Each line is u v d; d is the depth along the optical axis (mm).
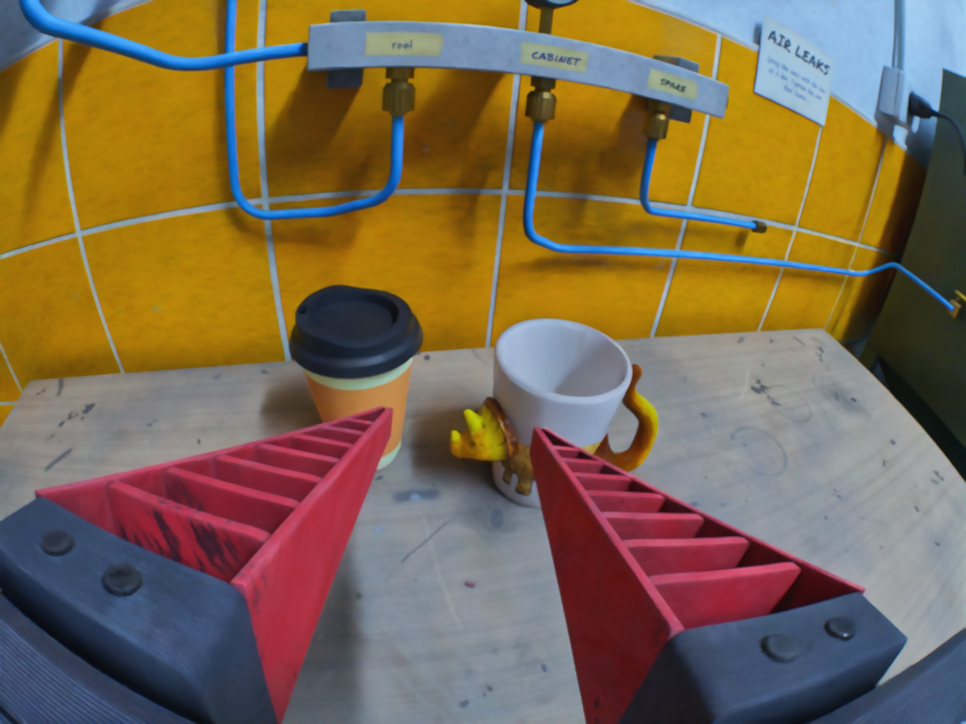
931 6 236
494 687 186
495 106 326
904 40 281
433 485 299
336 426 102
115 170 265
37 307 300
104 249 300
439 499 289
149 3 190
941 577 193
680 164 388
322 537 62
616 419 367
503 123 336
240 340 397
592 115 344
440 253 396
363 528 264
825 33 305
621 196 398
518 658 201
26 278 278
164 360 385
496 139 344
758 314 542
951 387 398
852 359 497
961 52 285
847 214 472
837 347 520
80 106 217
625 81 263
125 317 345
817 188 435
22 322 299
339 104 297
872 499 285
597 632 53
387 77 246
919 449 338
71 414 294
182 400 336
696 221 431
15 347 310
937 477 297
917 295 464
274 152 306
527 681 190
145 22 199
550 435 124
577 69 253
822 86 343
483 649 205
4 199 222
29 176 226
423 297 419
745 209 434
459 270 410
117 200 281
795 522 274
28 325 305
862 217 482
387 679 185
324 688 175
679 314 505
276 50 213
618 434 352
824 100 355
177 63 188
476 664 197
